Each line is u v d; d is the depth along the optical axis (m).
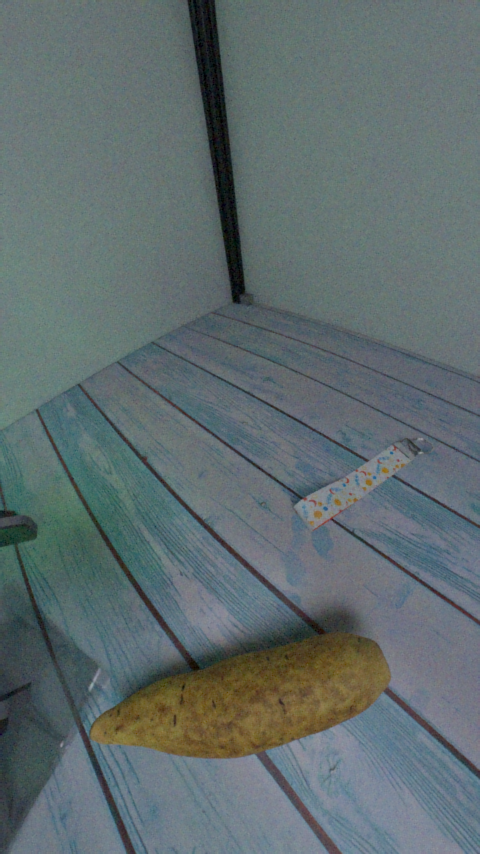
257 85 0.271
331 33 0.203
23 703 0.062
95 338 0.410
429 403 0.325
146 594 0.201
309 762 0.126
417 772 0.118
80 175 0.267
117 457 0.307
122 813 0.115
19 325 0.313
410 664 0.153
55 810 0.116
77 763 0.130
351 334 0.461
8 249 0.260
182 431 0.327
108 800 0.119
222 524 0.241
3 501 0.274
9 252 0.262
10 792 0.121
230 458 0.293
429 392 0.339
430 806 0.109
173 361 0.445
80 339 0.391
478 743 0.122
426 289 0.325
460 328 0.328
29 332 0.327
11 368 0.333
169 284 0.457
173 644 0.175
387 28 0.181
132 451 0.312
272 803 0.115
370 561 0.205
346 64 0.213
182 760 0.130
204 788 0.121
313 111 0.258
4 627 0.185
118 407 0.373
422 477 0.253
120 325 0.432
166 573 0.212
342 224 0.337
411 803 0.110
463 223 0.247
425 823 0.105
